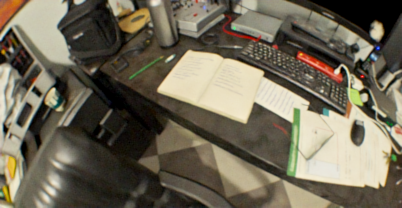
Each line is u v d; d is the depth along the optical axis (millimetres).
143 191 367
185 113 440
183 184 427
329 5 381
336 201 389
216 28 645
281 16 903
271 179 1051
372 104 418
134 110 883
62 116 453
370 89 450
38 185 138
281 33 535
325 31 521
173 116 510
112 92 735
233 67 498
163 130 1230
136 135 952
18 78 262
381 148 373
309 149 386
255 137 406
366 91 482
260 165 458
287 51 574
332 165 361
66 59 673
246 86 470
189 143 1181
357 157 366
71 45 427
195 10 610
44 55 487
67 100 492
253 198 994
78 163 202
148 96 470
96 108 579
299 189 1006
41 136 406
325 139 398
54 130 181
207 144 1178
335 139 397
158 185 420
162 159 1121
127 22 718
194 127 453
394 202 271
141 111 884
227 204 390
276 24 610
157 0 383
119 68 516
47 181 151
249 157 419
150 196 394
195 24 549
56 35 508
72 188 189
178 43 595
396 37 372
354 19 356
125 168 303
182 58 532
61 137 186
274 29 586
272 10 899
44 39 433
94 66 566
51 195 151
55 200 158
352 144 387
